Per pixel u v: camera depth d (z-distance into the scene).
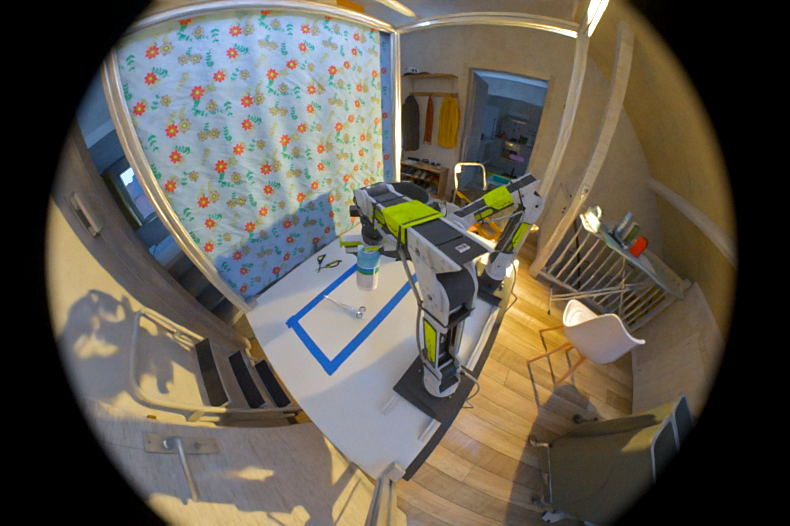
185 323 0.552
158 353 0.271
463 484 0.507
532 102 2.985
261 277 0.688
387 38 0.510
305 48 0.344
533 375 0.949
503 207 0.434
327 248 0.907
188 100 0.192
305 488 0.258
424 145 2.644
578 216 1.610
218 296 1.121
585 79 0.681
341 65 0.476
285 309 0.648
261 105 0.372
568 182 1.517
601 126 0.553
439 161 2.659
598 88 0.635
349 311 0.653
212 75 0.200
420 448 0.326
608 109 0.431
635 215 0.954
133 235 0.315
